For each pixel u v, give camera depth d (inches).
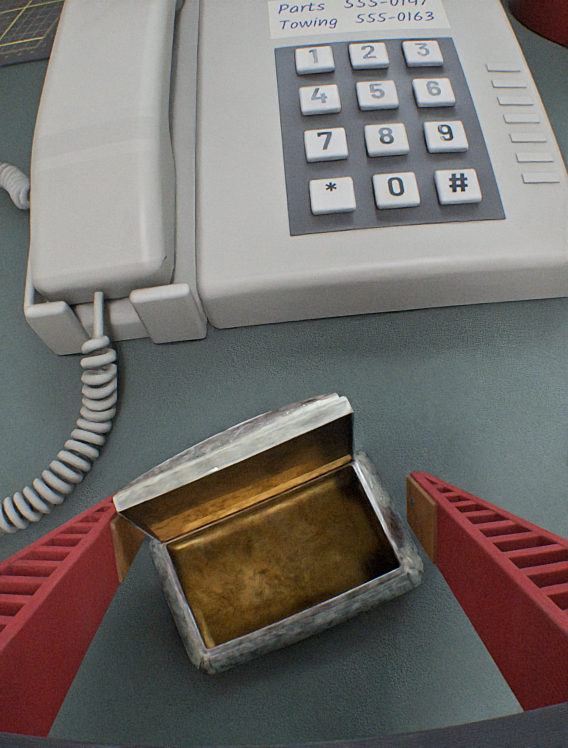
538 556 4.06
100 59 7.74
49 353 8.74
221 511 6.70
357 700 6.40
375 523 7.26
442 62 8.41
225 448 5.64
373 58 8.43
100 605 4.81
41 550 4.57
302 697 6.46
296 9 9.07
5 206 10.25
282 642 6.31
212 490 6.29
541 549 4.11
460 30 8.78
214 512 6.69
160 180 7.57
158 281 7.75
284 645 6.37
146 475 5.60
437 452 7.65
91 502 7.69
